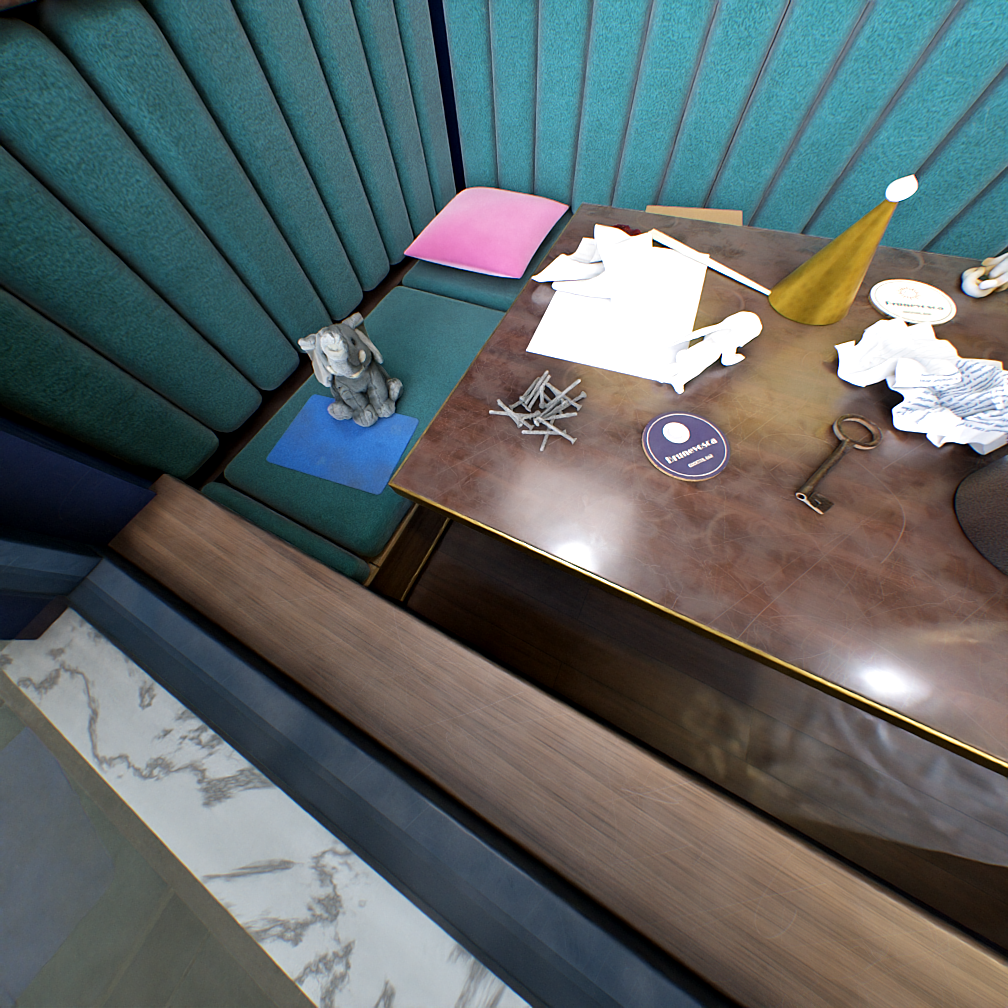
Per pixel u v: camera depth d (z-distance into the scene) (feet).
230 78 1.827
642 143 2.874
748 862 1.012
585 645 3.115
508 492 1.223
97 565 1.553
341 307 3.013
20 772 0.656
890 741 2.632
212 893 0.631
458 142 3.892
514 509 1.190
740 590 1.009
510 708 1.239
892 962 0.905
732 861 1.015
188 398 2.222
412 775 1.154
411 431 2.519
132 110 1.586
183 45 1.662
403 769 1.161
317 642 1.401
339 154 2.494
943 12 1.895
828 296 1.388
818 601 0.978
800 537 1.064
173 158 1.757
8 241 1.413
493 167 3.579
